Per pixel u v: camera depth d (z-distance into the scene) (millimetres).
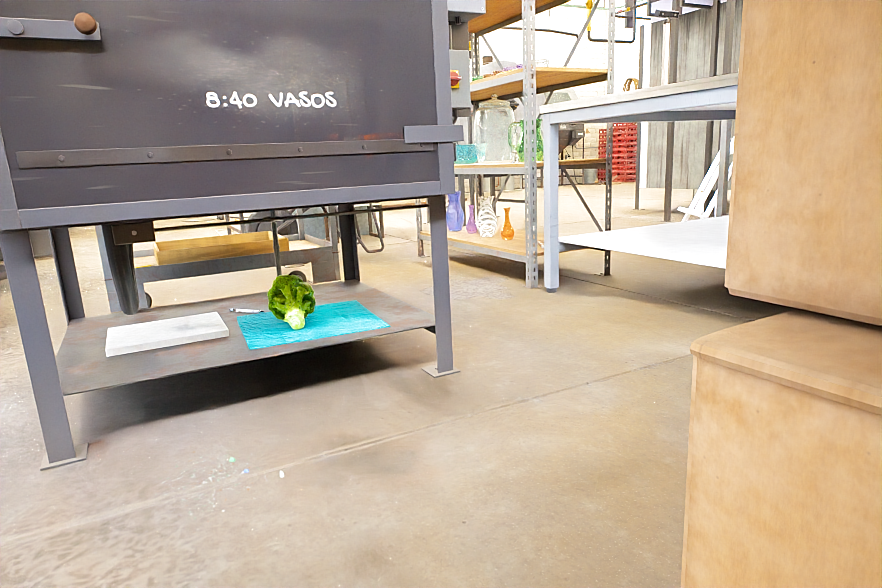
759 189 144
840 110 125
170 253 2242
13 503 1120
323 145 1334
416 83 1413
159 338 1566
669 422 1317
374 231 5020
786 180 138
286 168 1309
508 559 897
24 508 1101
